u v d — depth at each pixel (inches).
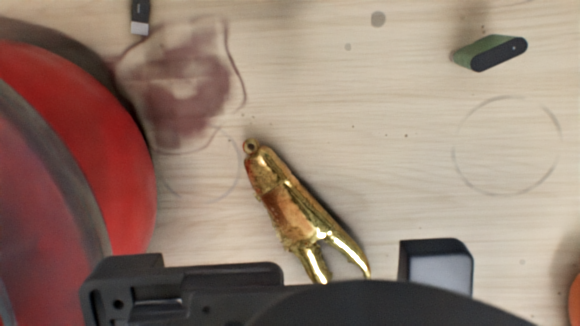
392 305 2.85
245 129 15.72
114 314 6.42
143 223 14.61
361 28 14.78
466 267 6.53
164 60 15.31
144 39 15.19
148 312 6.06
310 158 15.83
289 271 16.83
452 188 15.81
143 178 14.53
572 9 14.36
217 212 16.45
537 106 15.06
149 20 15.06
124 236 13.86
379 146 15.61
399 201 16.01
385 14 14.65
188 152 16.01
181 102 15.59
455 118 15.27
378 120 15.42
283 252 16.67
